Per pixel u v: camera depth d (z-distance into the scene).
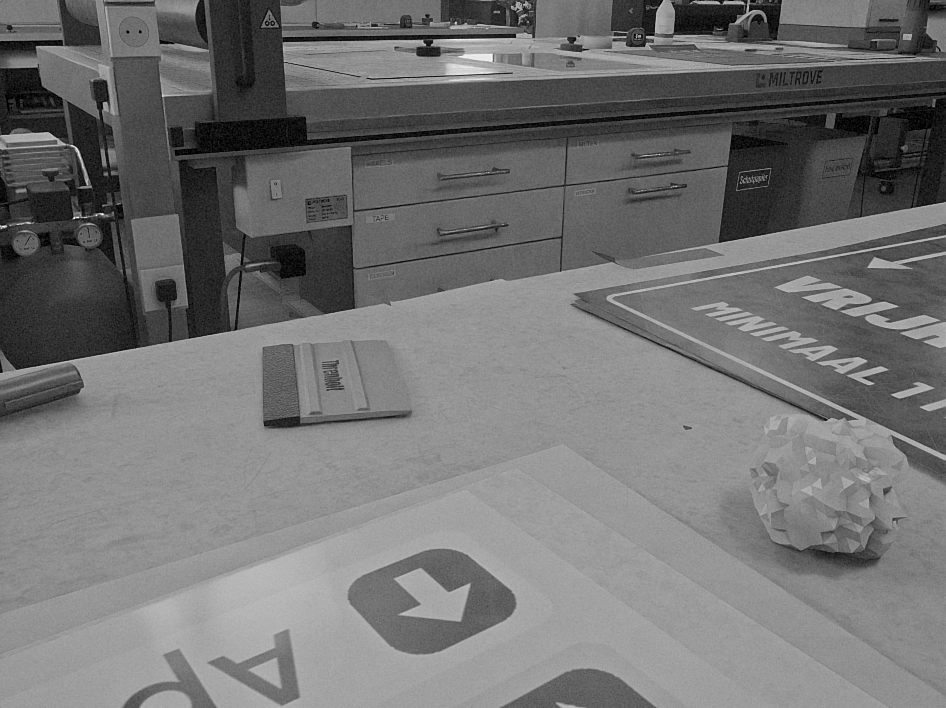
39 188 1.812
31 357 1.841
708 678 0.284
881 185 5.345
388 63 2.487
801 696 0.278
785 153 3.203
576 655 0.293
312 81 2.031
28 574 0.338
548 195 2.401
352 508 0.374
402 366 0.527
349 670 0.285
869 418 0.465
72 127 2.888
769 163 3.001
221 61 1.729
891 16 5.064
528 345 0.561
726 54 3.065
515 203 2.352
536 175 2.359
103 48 1.632
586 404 0.483
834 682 0.284
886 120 5.252
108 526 0.368
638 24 6.520
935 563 0.354
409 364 0.530
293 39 4.627
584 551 0.348
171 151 1.777
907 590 0.338
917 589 0.338
